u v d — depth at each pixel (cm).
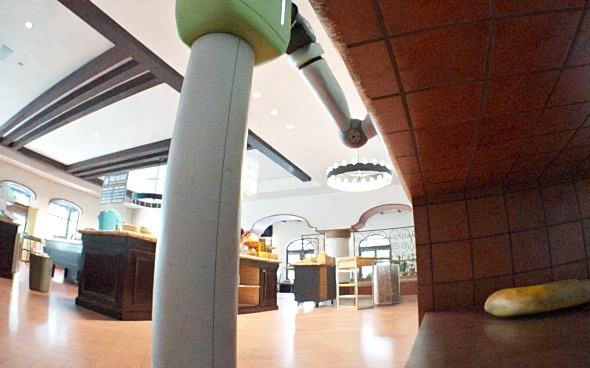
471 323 44.9
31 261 312.6
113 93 582.4
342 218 1063.1
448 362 25.2
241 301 504.0
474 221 74.6
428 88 36.7
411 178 68.5
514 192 72.6
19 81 533.2
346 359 182.6
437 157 57.1
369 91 37.7
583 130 44.9
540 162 59.9
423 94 37.9
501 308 43.2
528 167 62.8
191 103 58.1
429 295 72.4
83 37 444.8
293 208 1147.7
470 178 69.3
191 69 62.3
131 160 926.0
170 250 47.7
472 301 67.4
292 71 489.8
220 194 52.9
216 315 45.4
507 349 25.2
